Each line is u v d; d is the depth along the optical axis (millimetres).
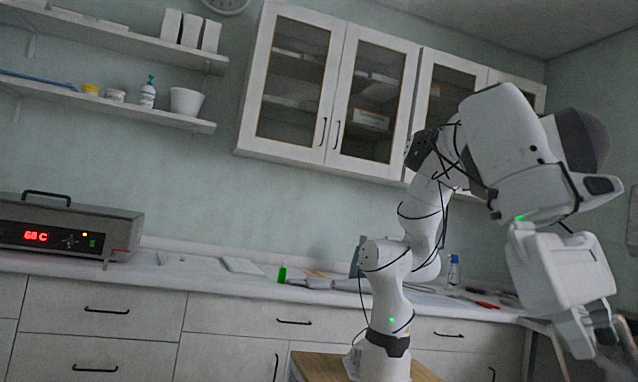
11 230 1332
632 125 2036
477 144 491
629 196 1987
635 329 1664
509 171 454
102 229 1417
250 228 2073
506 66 2559
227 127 2051
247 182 2074
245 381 1473
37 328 1290
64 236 1376
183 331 1422
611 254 2019
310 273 1983
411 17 2368
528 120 466
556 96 2518
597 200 448
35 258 1306
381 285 1067
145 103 1792
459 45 2461
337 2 2238
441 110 2235
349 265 2199
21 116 1794
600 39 2282
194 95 1818
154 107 1954
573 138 509
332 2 2230
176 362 1407
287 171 2135
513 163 455
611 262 2012
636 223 1810
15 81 1565
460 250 2429
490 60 2525
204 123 1765
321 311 1562
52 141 1826
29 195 1676
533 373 1711
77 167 1853
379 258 1043
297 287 1578
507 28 2336
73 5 1863
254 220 2080
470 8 2198
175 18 1769
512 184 450
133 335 1370
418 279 1114
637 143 1997
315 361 1171
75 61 1860
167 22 1759
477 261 2462
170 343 1403
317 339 1555
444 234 1105
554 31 2282
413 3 2247
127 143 1916
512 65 2573
